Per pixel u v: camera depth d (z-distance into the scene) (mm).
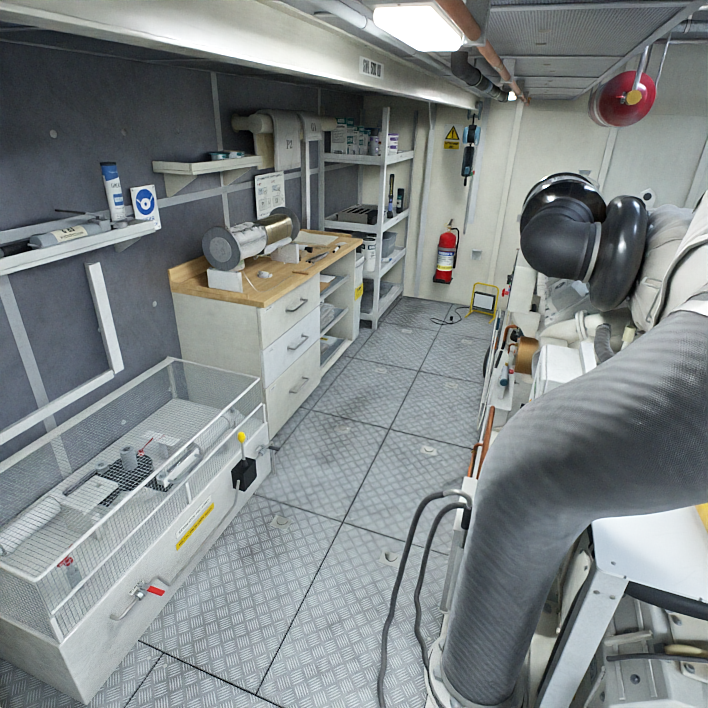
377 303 3677
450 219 4090
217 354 2197
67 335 1660
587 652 1000
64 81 1475
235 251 1931
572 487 670
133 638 1484
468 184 3915
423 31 759
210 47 639
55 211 1530
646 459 562
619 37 974
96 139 1623
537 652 1487
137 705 1343
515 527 869
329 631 1560
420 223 4149
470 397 2913
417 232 4243
